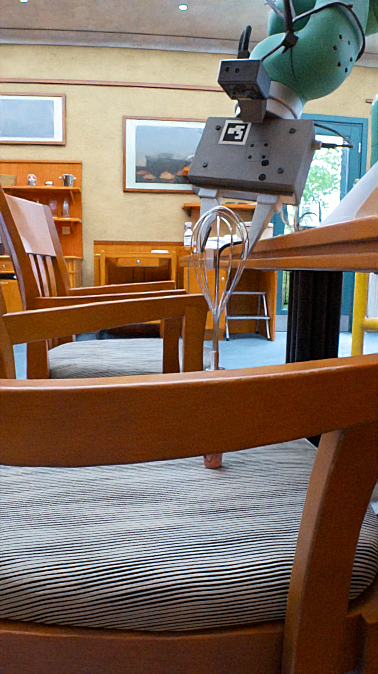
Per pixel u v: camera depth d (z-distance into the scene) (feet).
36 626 1.078
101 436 0.746
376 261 0.870
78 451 0.752
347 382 0.764
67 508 1.325
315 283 4.185
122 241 14.882
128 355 3.633
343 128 15.107
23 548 1.148
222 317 13.807
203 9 12.234
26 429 0.763
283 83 1.550
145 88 14.211
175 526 1.248
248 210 15.045
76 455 0.753
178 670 1.071
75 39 13.642
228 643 1.069
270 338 14.207
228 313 15.681
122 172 14.554
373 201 1.298
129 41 13.824
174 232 15.048
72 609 1.059
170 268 14.970
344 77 1.543
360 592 1.189
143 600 1.051
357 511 0.899
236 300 15.640
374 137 2.493
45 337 2.241
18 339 2.141
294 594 0.996
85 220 14.665
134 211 14.794
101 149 14.365
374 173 1.740
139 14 12.523
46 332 2.241
